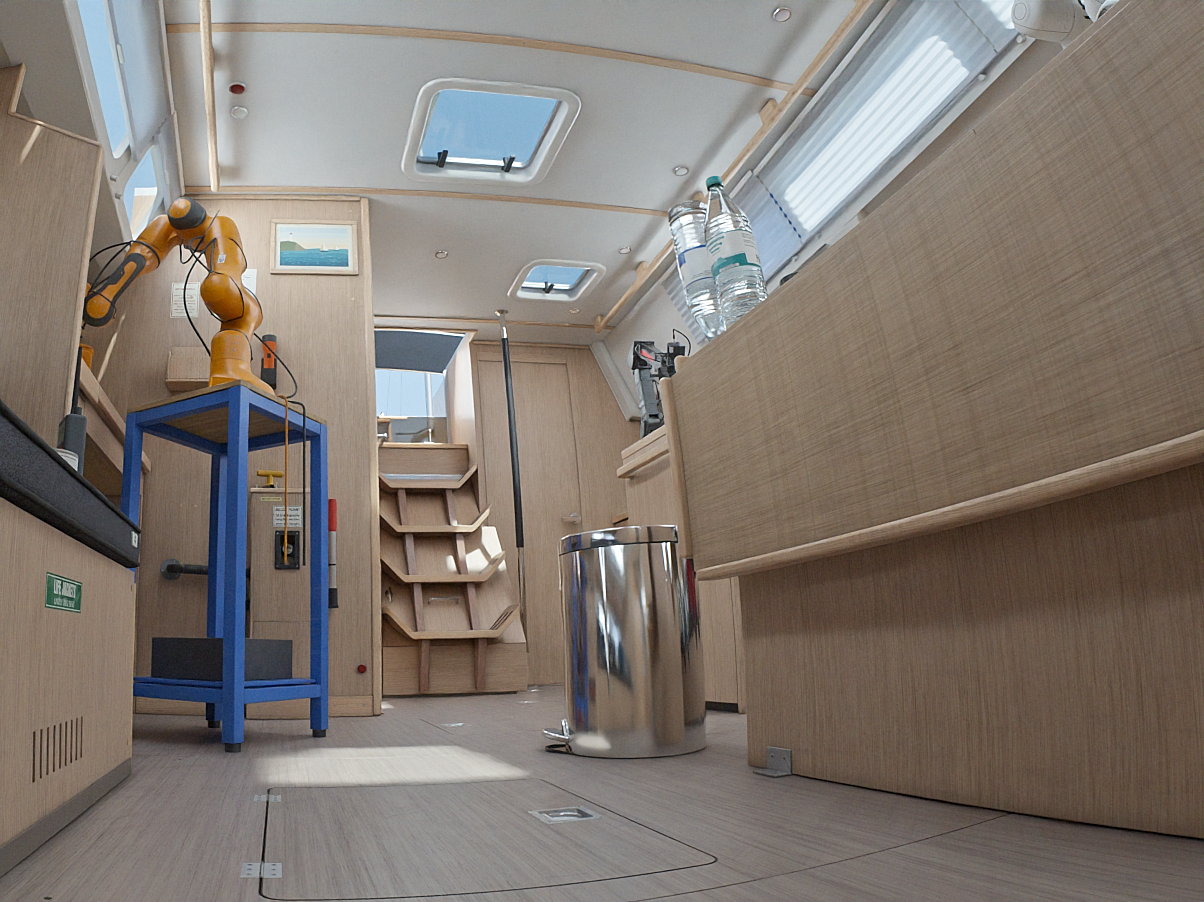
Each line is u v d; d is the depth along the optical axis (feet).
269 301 8.797
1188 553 1.203
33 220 4.795
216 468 7.010
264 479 8.247
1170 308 1.142
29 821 2.219
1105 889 1.018
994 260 1.738
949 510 1.934
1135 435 1.273
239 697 4.986
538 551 12.647
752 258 3.524
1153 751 1.237
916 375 2.138
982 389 1.832
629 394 13.160
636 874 1.911
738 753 3.779
